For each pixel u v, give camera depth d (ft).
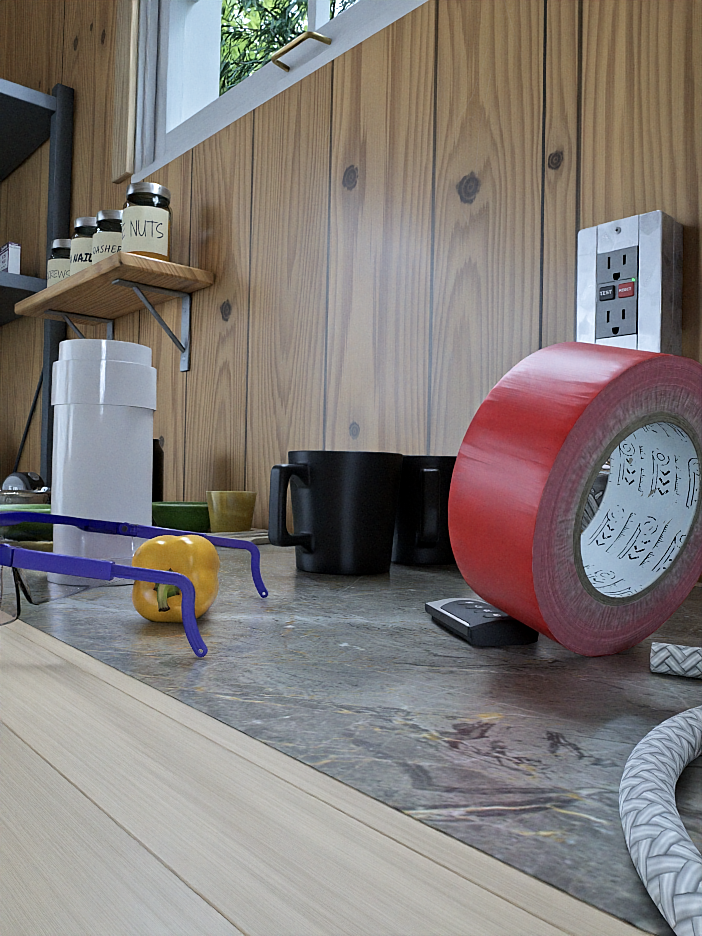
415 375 2.521
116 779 0.578
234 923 0.397
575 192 2.069
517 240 2.215
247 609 1.302
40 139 5.280
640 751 0.561
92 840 0.481
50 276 4.178
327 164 2.899
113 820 0.512
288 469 1.723
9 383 5.844
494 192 2.282
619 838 0.496
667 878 0.390
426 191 2.498
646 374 0.902
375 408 2.667
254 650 1.004
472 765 0.619
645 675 0.916
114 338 4.362
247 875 0.444
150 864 0.454
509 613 1.020
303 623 1.192
